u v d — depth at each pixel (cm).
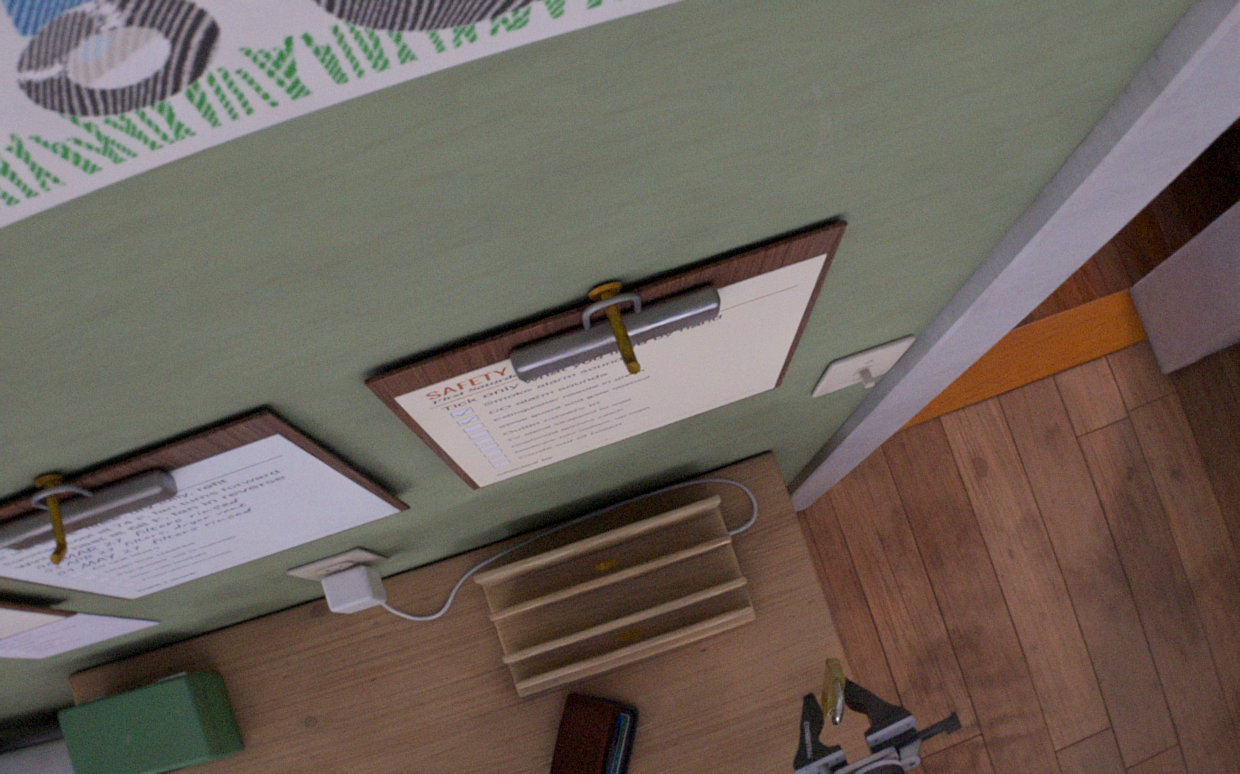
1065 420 219.0
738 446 117.2
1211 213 228.2
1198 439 217.8
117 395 44.1
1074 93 47.3
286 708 121.6
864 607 211.8
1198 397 219.6
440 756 120.5
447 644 123.1
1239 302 184.2
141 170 28.5
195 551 72.6
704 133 39.6
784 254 54.5
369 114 30.7
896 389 103.6
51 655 105.6
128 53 23.6
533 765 120.3
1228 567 212.0
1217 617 209.9
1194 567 212.2
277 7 24.2
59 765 147.0
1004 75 42.8
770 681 122.0
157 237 32.8
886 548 214.1
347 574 105.1
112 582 73.2
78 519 52.4
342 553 99.8
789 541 125.3
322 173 32.9
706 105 37.4
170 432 51.1
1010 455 217.6
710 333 63.4
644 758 120.3
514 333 52.5
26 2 20.5
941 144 48.5
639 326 54.0
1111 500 215.4
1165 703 206.5
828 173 47.6
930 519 215.2
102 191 29.0
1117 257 226.2
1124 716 206.2
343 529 81.4
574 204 42.0
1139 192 60.8
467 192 37.8
